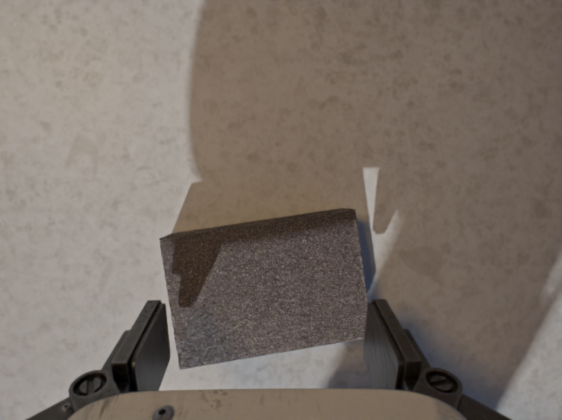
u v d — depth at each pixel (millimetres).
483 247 214
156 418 80
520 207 215
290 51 204
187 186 203
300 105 205
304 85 205
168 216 203
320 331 182
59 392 202
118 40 199
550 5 213
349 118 207
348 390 89
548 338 218
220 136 203
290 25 204
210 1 201
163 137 201
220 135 203
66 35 197
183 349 178
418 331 213
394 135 209
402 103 209
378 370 139
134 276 202
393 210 210
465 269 214
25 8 195
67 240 200
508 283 216
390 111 209
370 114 208
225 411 83
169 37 200
